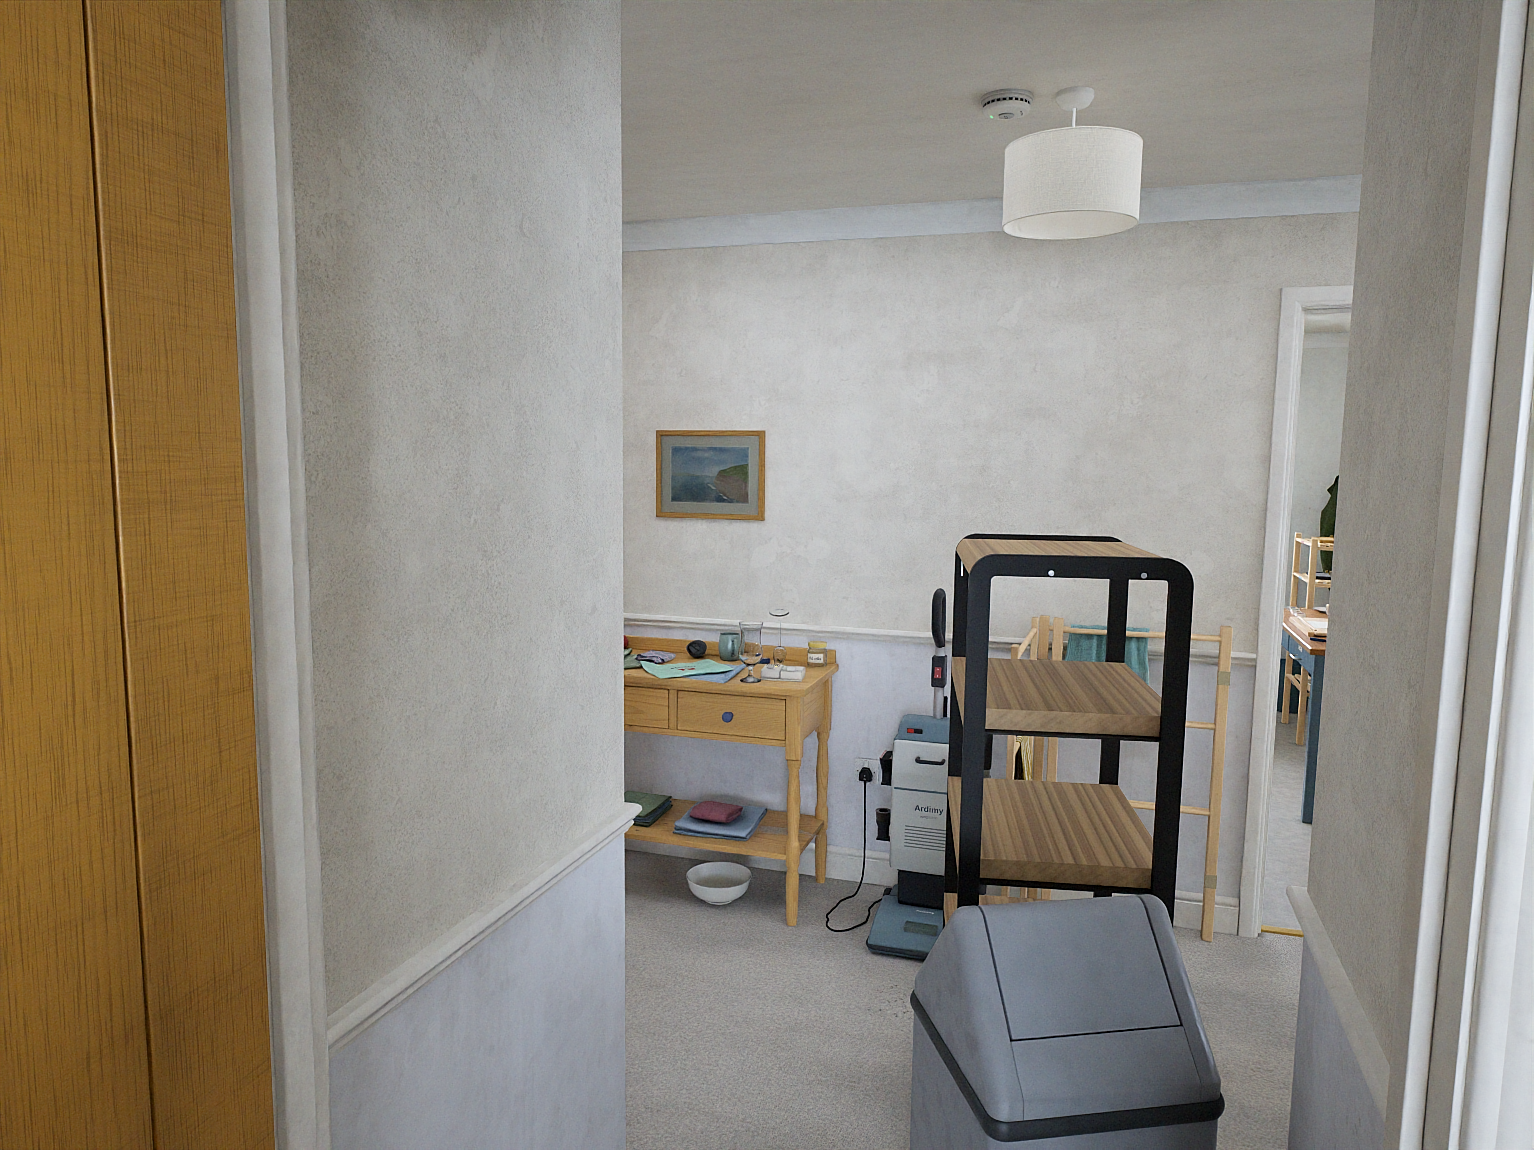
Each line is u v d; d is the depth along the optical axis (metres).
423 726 1.217
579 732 1.590
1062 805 2.300
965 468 3.462
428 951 1.231
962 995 1.513
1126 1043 1.466
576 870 1.602
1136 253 3.228
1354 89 2.280
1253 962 3.162
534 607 1.445
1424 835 0.594
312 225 1.011
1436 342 0.988
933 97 2.363
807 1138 2.317
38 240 0.609
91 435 0.648
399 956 1.195
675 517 3.789
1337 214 3.048
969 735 1.944
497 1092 1.413
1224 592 3.255
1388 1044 1.028
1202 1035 1.489
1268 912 3.516
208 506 0.738
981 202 3.278
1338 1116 1.207
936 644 3.265
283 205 0.845
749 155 2.833
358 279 1.076
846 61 2.156
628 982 2.996
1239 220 3.129
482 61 1.266
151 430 0.690
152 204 0.683
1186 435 3.240
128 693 0.684
